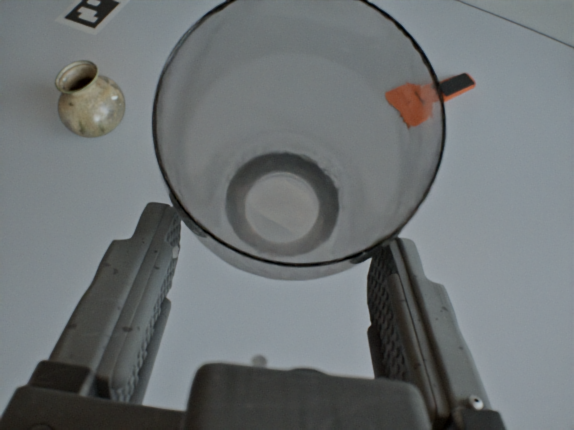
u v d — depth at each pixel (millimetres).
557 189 486
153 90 548
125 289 108
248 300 432
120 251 119
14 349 408
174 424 71
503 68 567
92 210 475
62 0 630
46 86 554
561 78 561
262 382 56
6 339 413
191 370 403
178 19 605
